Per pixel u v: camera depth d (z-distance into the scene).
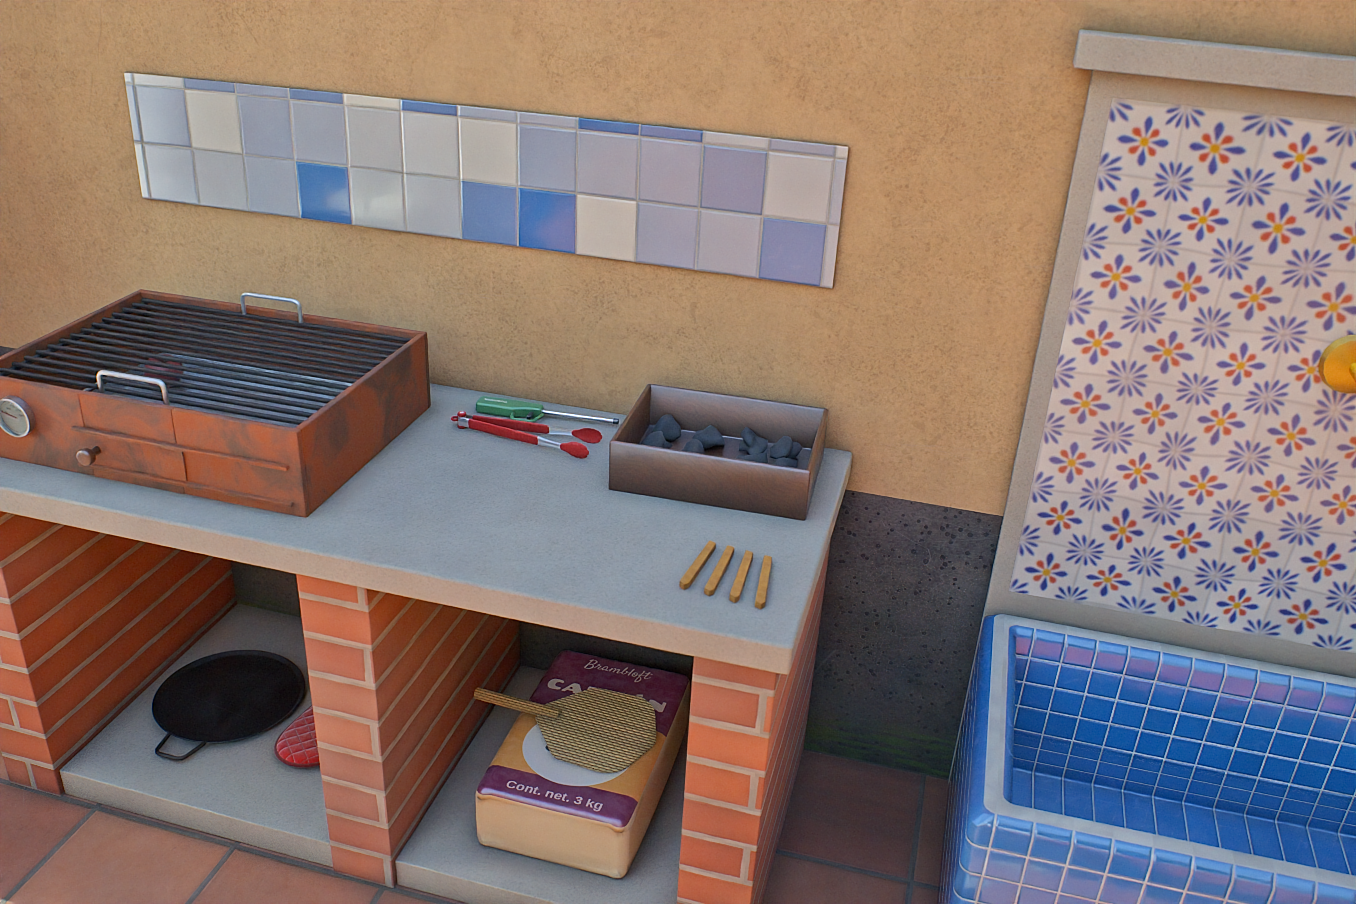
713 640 1.614
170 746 2.262
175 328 2.107
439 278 2.188
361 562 1.721
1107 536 2.041
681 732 2.281
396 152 2.091
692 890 1.865
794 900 2.083
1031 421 1.987
